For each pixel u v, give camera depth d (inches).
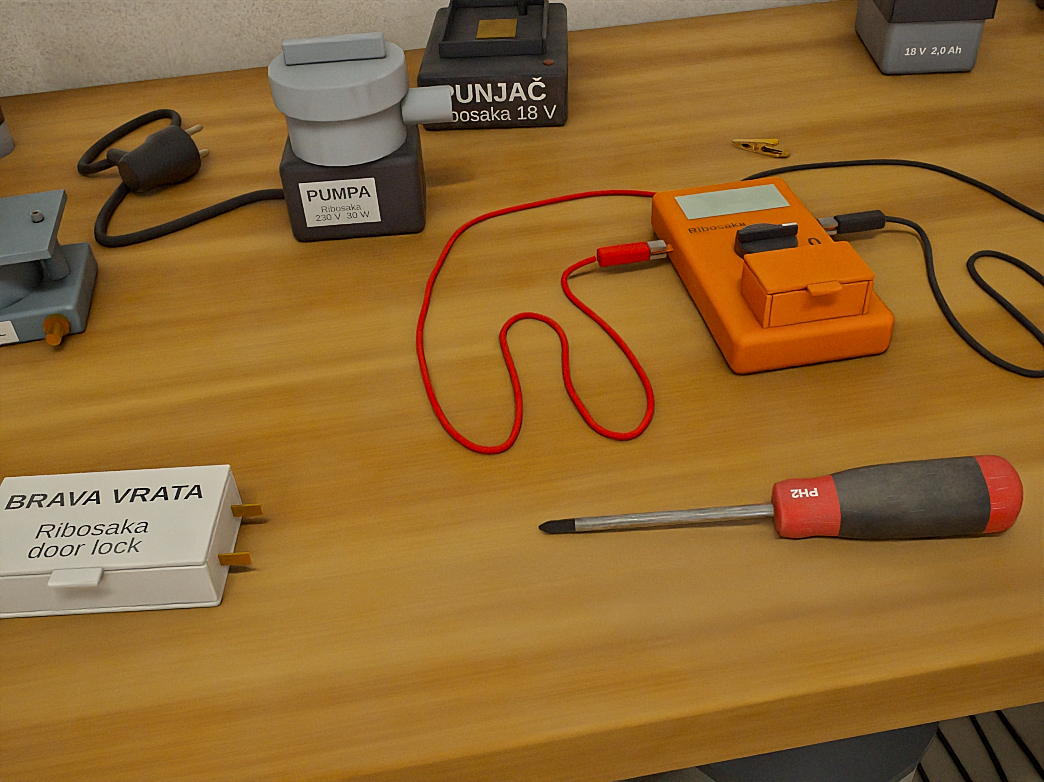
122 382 21.37
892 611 15.69
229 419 20.22
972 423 18.91
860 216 23.55
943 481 16.24
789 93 30.84
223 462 19.24
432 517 17.81
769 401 19.73
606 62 33.56
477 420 19.77
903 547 16.68
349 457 19.15
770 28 35.12
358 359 21.54
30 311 22.30
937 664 14.93
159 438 19.89
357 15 34.71
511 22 31.79
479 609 16.17
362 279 23.99
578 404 19.78
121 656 15.85
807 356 20.21
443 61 29.70
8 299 22.40
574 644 15.54
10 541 16.31
